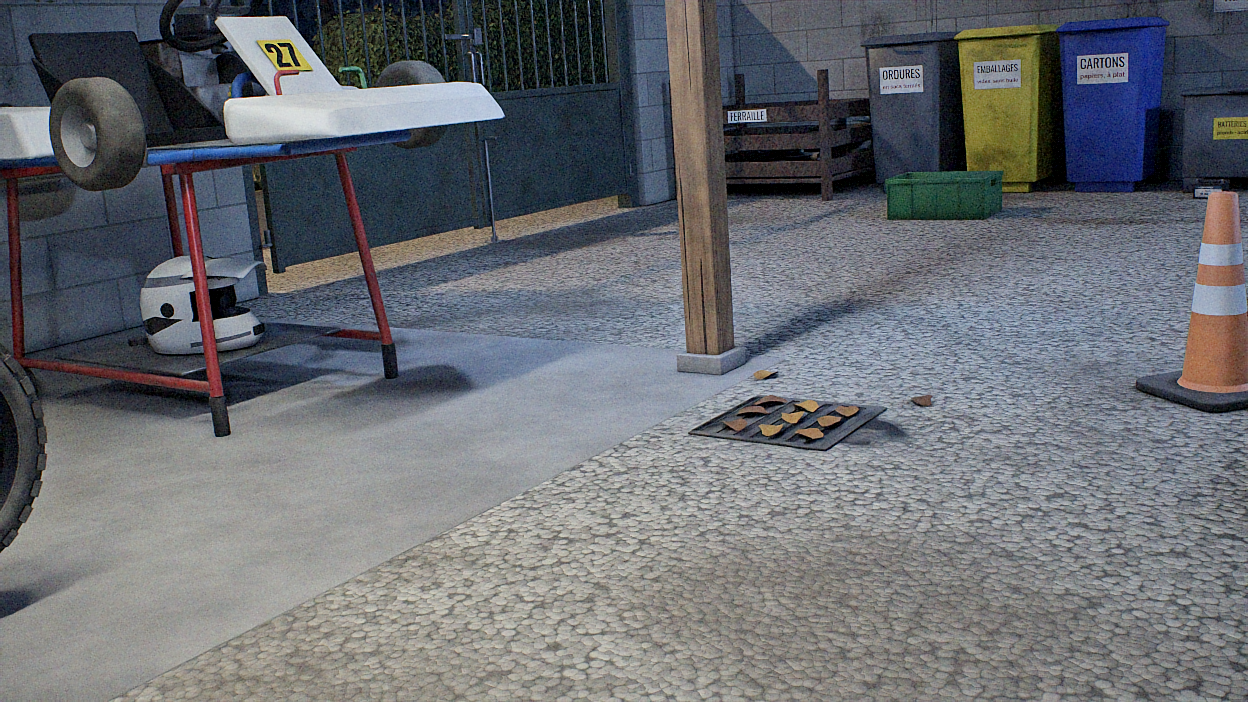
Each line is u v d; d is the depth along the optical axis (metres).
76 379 3.791
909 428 2.680
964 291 4.146
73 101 2.646
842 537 2.100
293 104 2.618
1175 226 5.222
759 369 3.291
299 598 2.007
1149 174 6.600
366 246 3.415
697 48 3.097
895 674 1.620
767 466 2.499
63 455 2.951
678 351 3.570
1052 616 1.749
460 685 1.679
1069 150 6.579
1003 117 6.731
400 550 2.186
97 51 3.497
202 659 1.811
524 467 2.605
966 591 1.852
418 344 3.935
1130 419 2.625
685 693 1.613
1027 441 2.532
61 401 3.513
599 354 3.606
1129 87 6.319
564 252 5.764
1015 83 6.643
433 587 2.016
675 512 2.278
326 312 4.644
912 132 7.048
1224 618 1.699
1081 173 6.574
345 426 3.028
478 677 1.698
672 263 5.201
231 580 2.103
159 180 4.657
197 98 3.536
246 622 1.928
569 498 2.396
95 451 2.966
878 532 2.109
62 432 3.167
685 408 2.967
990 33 6.637
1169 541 1.975
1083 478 2.292
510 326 4.119
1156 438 2.487
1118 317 3.593
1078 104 6.487
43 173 3.456
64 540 2.358
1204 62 6.629
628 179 7.329
